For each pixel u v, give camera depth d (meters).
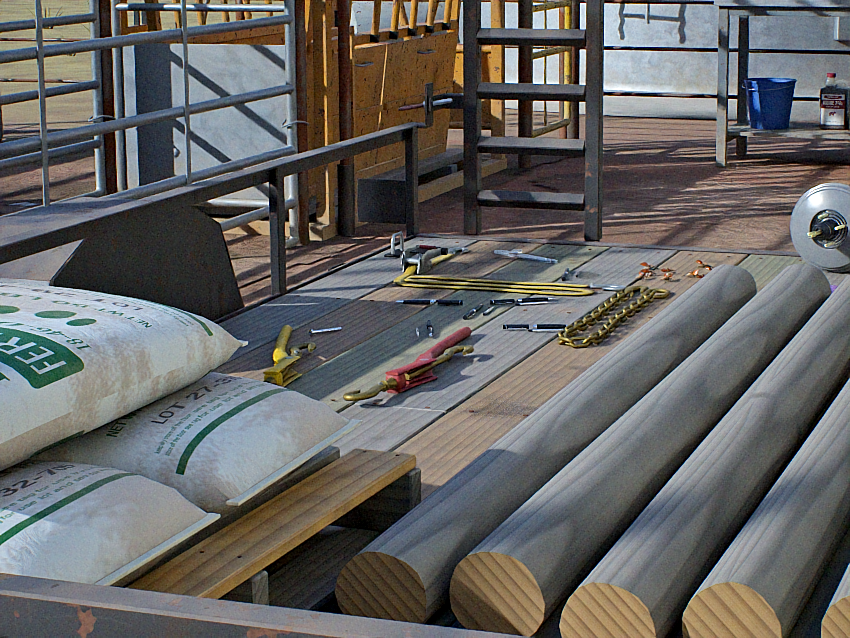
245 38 9.364
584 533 2.587
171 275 4.182
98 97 8.325
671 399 3.159
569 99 5.315
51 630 1.691
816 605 2.547
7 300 2.585
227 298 4.441
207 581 2.282
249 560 2.355
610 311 4.425
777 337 3.777
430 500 2.644
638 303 4.426
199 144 8.422
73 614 1.680
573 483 2.695
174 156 8.473
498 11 10.307
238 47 8.276
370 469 2.735
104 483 2.255
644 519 2.552
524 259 5.090
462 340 4.138
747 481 2.824
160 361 2.524
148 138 8.500
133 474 2.319
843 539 2.812
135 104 8.490
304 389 3.730
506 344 4.096
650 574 2.364
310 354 4.023
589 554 2.578
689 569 2.470
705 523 2.595
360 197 5.500
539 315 4.385
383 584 2.436
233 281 4.465
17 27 7.696
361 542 2.770
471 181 5.444
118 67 8.471
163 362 2.530
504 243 5.335
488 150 5.416
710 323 3.921
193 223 4.262
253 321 4.345
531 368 3.884
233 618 1.632
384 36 9.162
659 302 4.521
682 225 8.591
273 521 2.505
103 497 2.223
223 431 2.511
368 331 4.238
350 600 2.456
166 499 2.301
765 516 2.535
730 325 3.701
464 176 5.449
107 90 8.369
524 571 2.401
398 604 2.434
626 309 4.364
